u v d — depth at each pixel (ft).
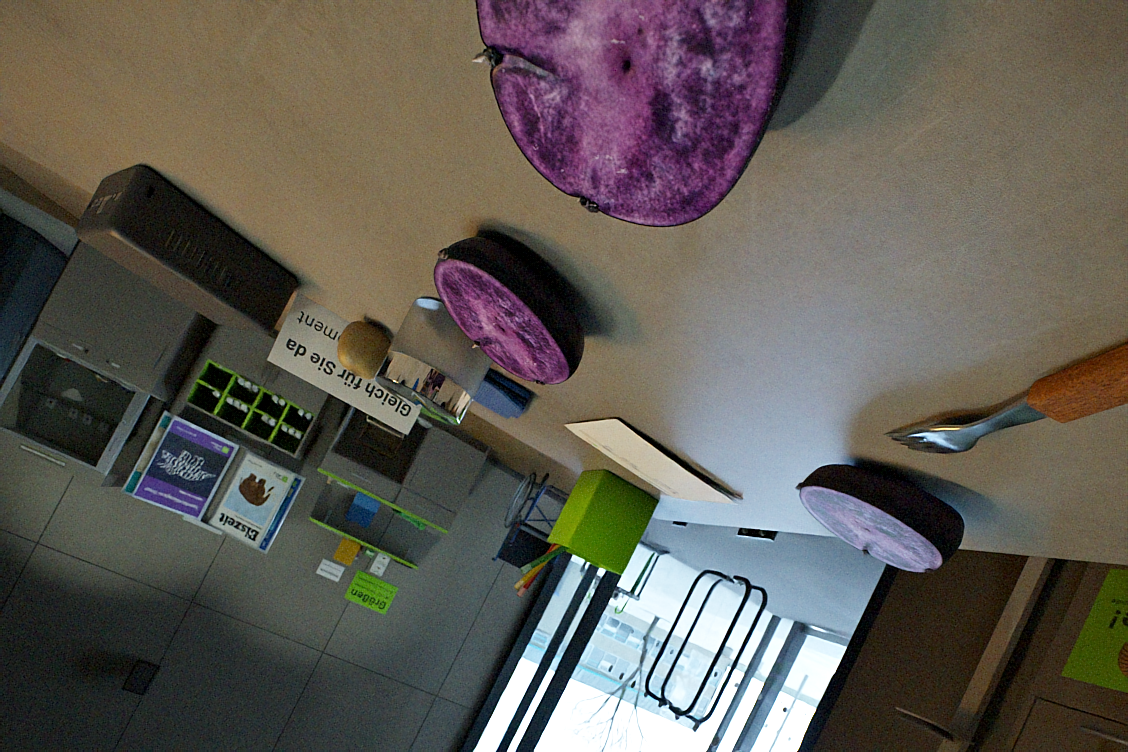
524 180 0.824
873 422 1.009
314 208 1.234
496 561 20.546
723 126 0.467
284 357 1.960
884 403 0.938
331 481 18.466
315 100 0.872
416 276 1.329
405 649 19.898
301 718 19.073
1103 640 4.740
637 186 0.549
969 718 6.322
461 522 19.973
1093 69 0.410
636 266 0.897
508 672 20.954
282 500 17.124
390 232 1.176
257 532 17.114
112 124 1.305
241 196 1.356
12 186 14.417
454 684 20.613
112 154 1.486
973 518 1.181
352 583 19.043
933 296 0.678
